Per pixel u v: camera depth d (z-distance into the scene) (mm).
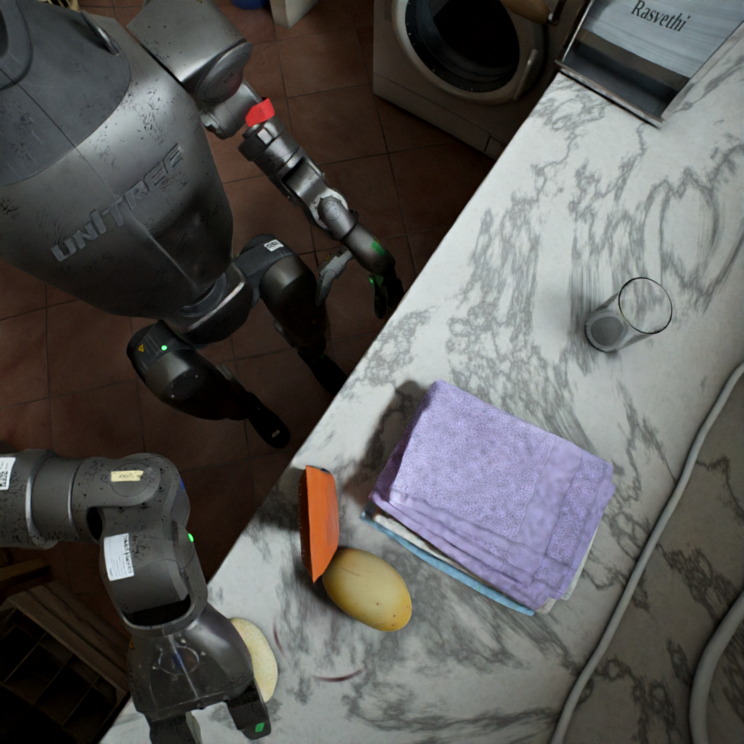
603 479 467
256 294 748
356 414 525
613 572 490
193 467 1379
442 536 465
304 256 1511
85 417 1408
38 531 289
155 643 283
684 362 536
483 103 1314
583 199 578
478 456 475
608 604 483
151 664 285
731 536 495
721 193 583
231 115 545
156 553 267
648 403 526
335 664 473
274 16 1674
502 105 1334
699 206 578
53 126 311
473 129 1497
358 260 695
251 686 346
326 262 696
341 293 1486
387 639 478
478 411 475
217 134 565
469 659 473
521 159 589
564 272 558
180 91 357
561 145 594
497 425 470
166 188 395
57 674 1159
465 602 485
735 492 505
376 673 471
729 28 507
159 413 1410
